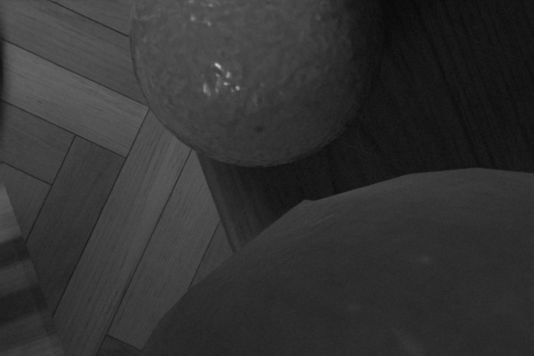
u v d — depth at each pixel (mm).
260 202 335
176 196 1233
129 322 1225
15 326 1216
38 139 1231
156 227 1230
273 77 263
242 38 260
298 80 265
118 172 1232
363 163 336
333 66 268
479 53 339
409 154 337
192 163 1235
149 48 275
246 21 260
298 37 261
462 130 338
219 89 266
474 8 340
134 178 1232
